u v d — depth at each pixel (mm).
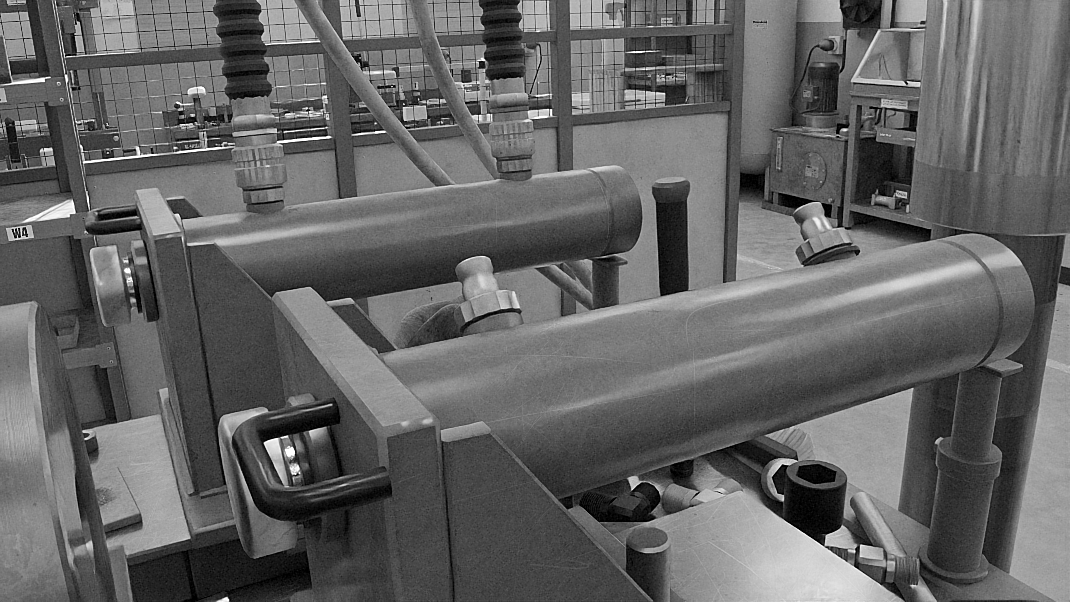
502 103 849
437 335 1005
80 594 295
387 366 379
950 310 541
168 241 632
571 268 1113
